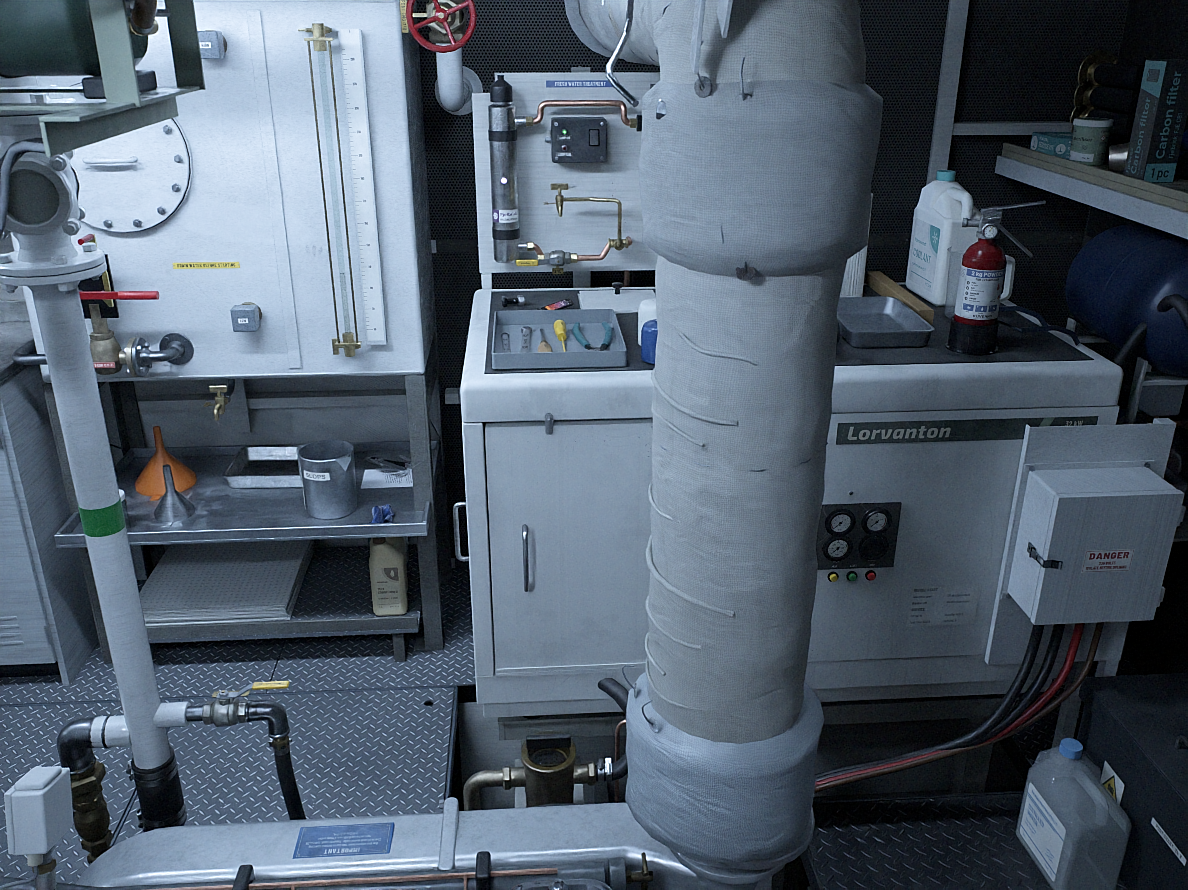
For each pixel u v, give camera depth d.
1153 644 2.751
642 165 1.169
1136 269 2.184
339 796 2.351
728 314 1.160
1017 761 2.524
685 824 1.418
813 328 1.181
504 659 2.155
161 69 2.253
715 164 1.080
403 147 2.355
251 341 2.504
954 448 2.039
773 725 1.392
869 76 2.813
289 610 2.838
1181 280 2.075
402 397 3.008
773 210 1.081
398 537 2.875
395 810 2.311
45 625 2.636
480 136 2.442
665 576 1.352
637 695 1.503
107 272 2.328
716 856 1.427
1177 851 1.925
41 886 1.464
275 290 2.460
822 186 1.084
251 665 2.818
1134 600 2.041
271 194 2.367
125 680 1.701
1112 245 2.306
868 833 2.250
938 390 1.988
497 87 2.337
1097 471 2.044
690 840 1.427
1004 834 2.251
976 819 2.292
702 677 1.357
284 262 2.430
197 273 2.430
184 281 2.435
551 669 2.169
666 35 1.129
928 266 2.405
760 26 1.052
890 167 2.914
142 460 3.015
